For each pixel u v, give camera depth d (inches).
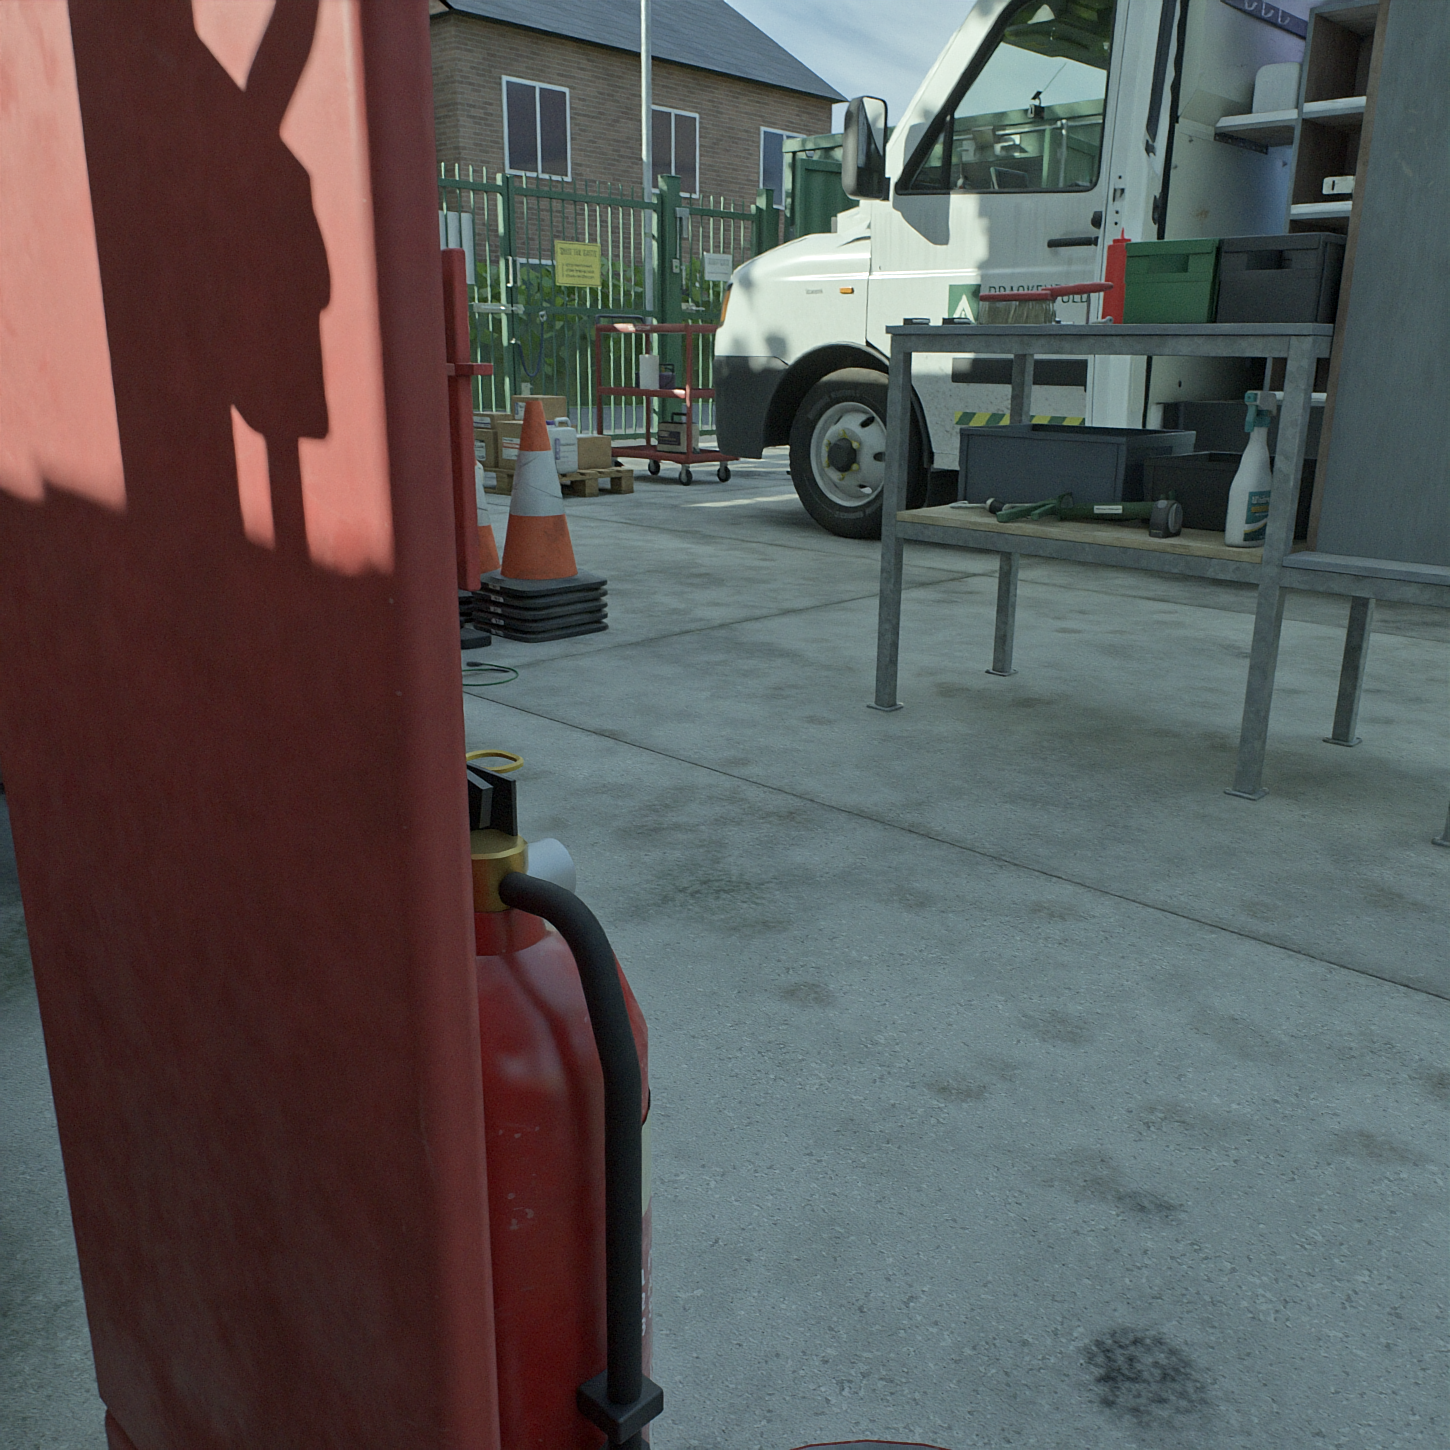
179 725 23.12
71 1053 31.52
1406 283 82.77
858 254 203.62
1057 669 130.30
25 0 21.63
